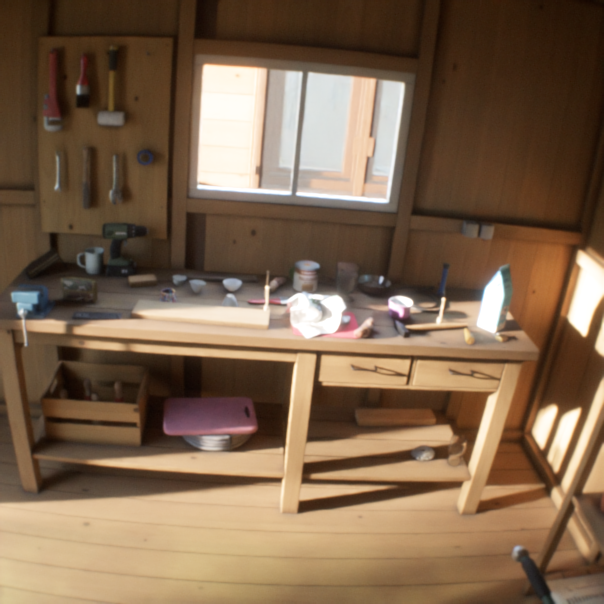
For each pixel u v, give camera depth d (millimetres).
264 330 2187
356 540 2431
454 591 2191
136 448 2513
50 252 2470
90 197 2486
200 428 2510
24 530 2255
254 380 2957
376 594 2166
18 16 2198
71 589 2024
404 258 2724
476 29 2311
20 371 2244
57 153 2356
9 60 2273
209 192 2533
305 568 2267
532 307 2856
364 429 2801
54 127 2304
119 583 2091
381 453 2642
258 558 2295
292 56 2304
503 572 2287
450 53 2353
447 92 2422
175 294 2403
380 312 2420
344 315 2324
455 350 2197
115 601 2009
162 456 2486
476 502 2578
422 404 3059
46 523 2314
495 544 2440
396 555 2364
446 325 2314
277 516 2527
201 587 2128
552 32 2315
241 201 2551
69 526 2321
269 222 2630
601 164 2525
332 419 2855
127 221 2539
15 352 2183
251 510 2546
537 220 2672
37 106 2327
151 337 2123
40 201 2481
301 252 2692
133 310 2187
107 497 2514
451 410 2945
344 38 2318
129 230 2449
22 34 2231
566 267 2776
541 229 2648
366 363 2255
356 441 2710
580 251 2670
